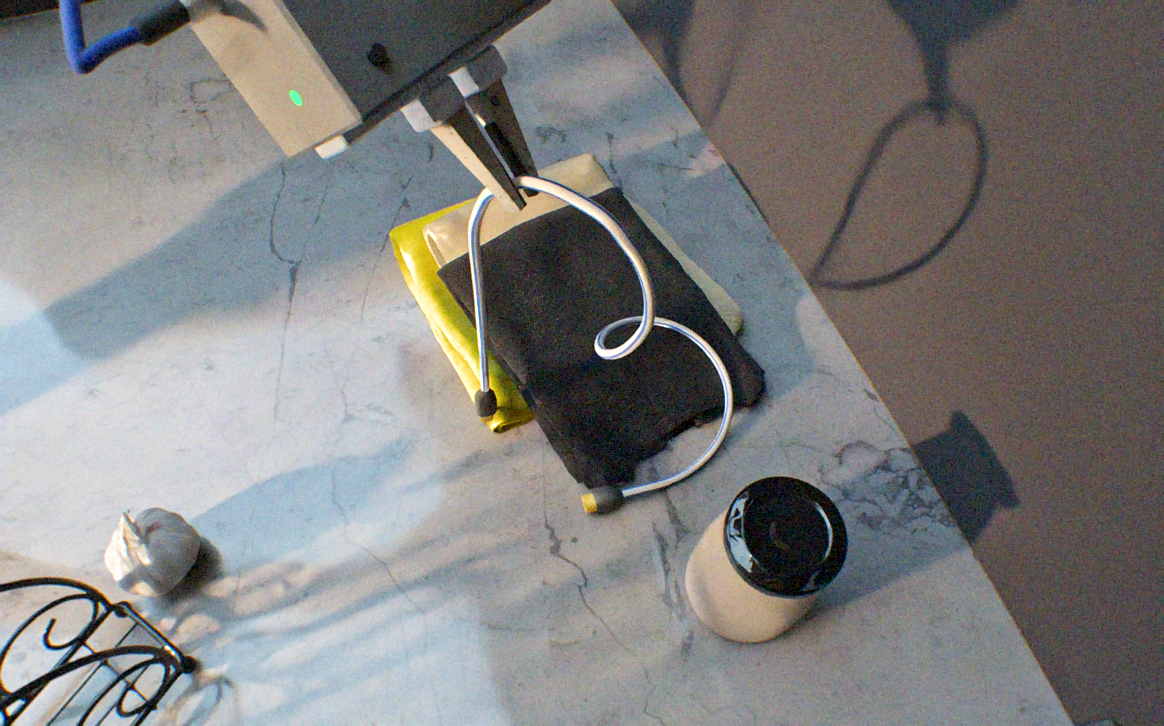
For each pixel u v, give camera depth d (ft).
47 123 2.015
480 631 1.305
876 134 1.375
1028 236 1.091
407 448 1.497
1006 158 1.088
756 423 1.564
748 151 1.869
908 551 1.417
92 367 1.564
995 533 1.340
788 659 1.297
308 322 1.656
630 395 1.530
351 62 0.641
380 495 1.439
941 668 1.291
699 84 2.014
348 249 1.778
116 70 2.160
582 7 2.408
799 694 1.263
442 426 1.528
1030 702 1.258
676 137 2.053
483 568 1.370
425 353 1.624
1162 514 0.972
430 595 1.336
